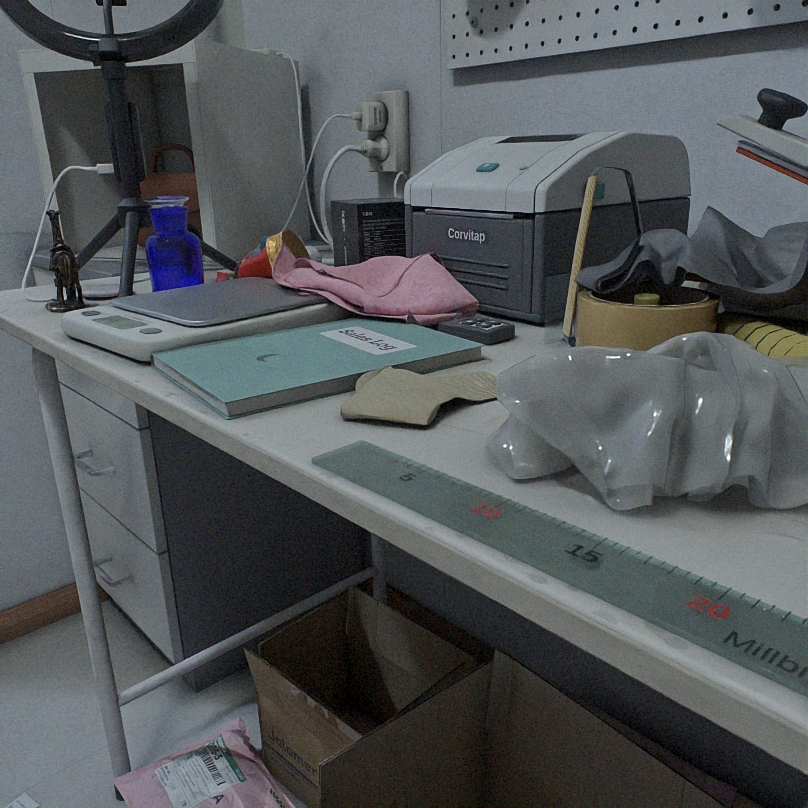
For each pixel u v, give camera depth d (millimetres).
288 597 1359
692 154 806
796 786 899
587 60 872
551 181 615
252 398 450
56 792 1083
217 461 1186
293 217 1257
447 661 1029
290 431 422
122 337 570
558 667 1157
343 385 488
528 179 634
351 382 491
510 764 870
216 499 1202
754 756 932
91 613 964
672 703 1008
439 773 857
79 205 1187
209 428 445
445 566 305
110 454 1209
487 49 951
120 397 1108
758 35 731
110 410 1156
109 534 1323
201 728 1194
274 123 1172
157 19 1357
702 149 797
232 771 958
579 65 881
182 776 963
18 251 1285
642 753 715
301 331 607
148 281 938
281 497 1294
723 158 783
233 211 1083
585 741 771
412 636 1073
